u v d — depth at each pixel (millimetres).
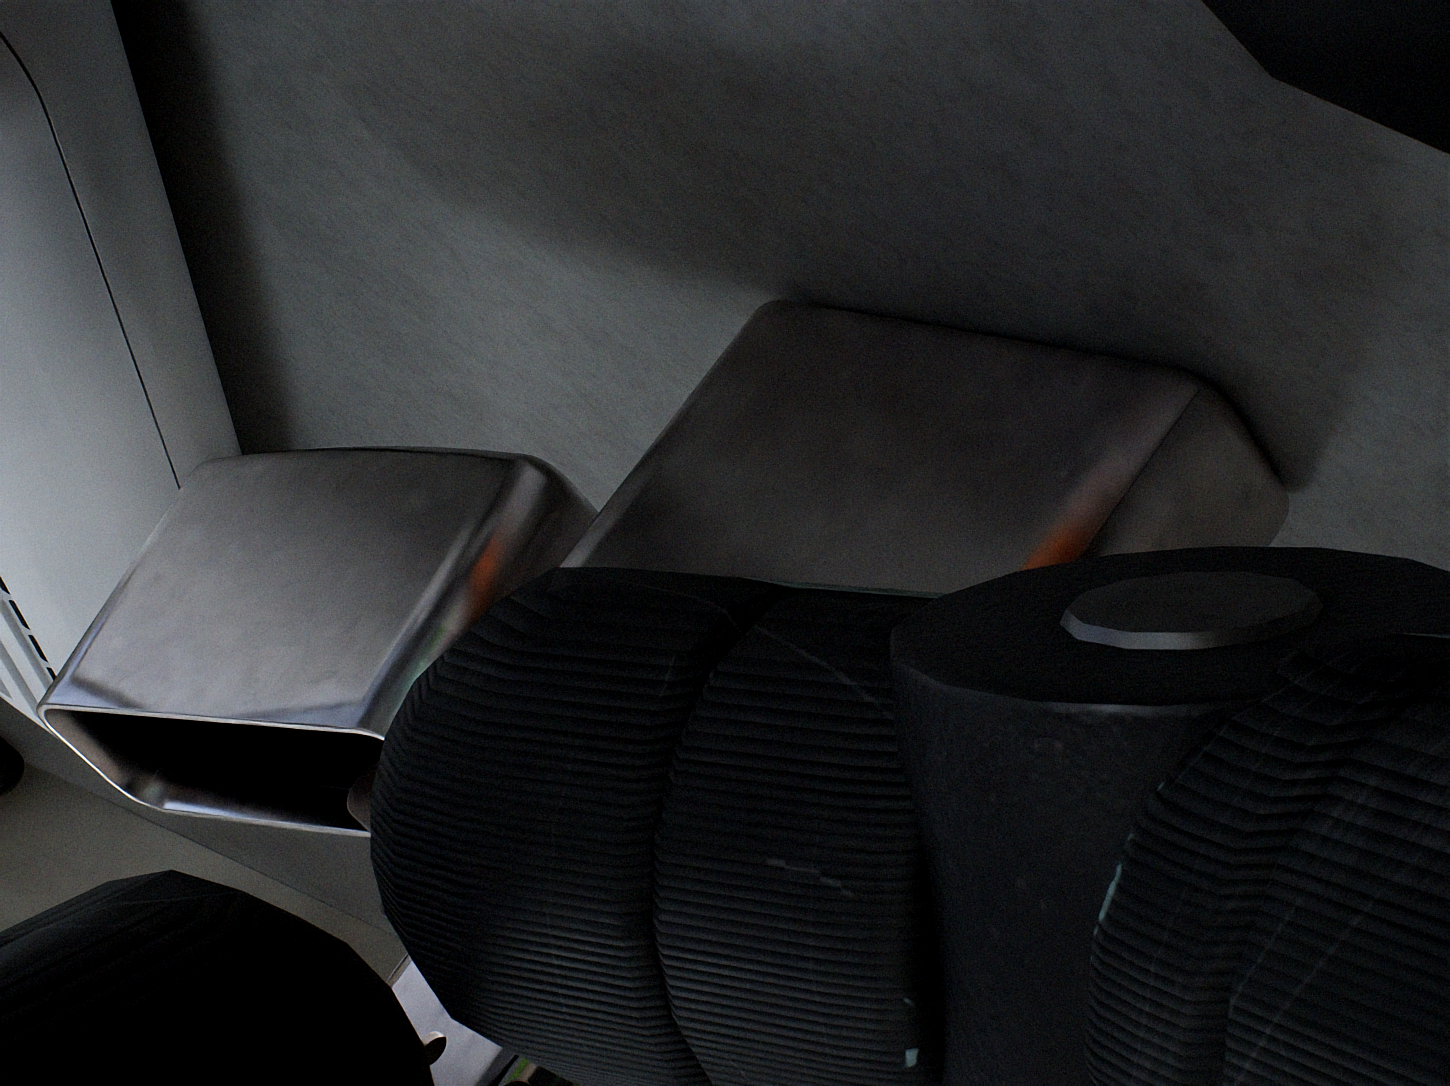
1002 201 154
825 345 173
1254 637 100
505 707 114
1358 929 85
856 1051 105
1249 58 130
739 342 178
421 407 246
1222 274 147
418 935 117
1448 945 82
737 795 107
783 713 107
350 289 232
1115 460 153
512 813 112
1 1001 119
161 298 223
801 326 176
